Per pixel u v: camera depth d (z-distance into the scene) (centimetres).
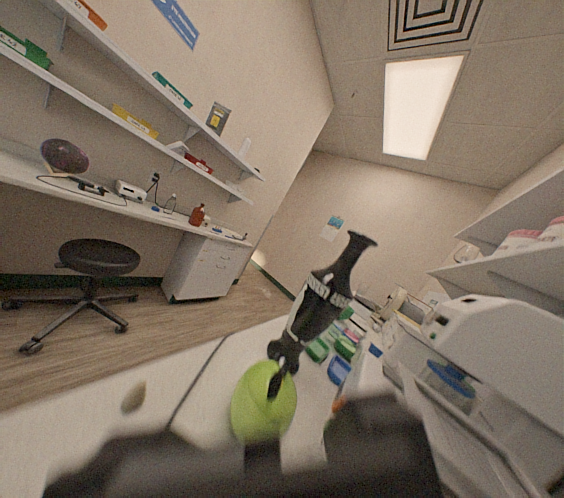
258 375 21.2
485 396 53.5
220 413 22.0
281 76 144.4
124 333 108.5
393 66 138.6
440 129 165.1
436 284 175.3
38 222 93.2
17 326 84.9
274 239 356.9
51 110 79.1
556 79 101.6
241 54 117.8
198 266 143.3
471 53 110.1
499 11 91.3
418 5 102.4
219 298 197.7
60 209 96.4
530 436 29.9
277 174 198.5
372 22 122.1
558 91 105.3
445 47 113.6
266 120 155.1
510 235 62.0
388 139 209.8
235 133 141.9
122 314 119.0
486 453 20.6
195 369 25.3
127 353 99.5
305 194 331.3
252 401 19.3
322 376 38.8
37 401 68.2
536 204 61.5
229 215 180.5
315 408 30.2
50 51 72.0
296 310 33.1
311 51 151.5
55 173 82.9
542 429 29.3
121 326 104.9
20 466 12.5
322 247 296.6
